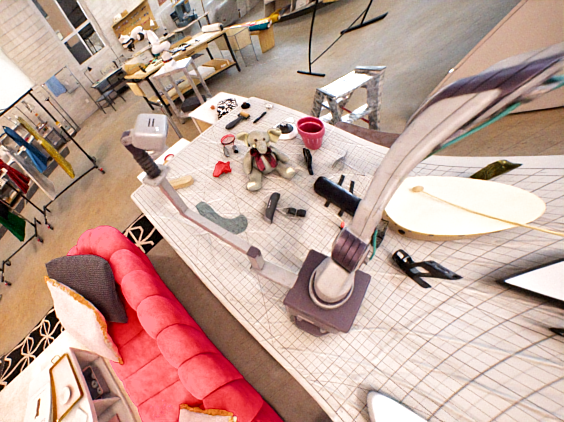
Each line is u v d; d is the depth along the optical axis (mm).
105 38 4630
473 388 480
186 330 1205
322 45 3188
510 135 1510
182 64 2470
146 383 1289
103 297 1447
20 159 2699
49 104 4755
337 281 425
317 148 992
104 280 1453
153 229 2456
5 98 4213
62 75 4537
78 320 1299
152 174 576
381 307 582
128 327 1564
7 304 3055
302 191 930
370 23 2899
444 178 651
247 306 797
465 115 300
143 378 1317
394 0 2917
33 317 2608
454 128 304
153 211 1216
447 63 2016
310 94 2617
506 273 546
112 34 4609
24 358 2296
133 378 1339
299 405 1166
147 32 2201
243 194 1045
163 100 3296
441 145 324
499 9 2116
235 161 1165
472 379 485
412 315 547
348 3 3489
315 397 542
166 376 1277
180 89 3403
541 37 1402
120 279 1488
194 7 5232
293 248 832
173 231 1098
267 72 3320
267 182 1025
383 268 632
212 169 1199
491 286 540
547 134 1458
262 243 895
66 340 2182
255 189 1002
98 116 5237
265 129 1203
